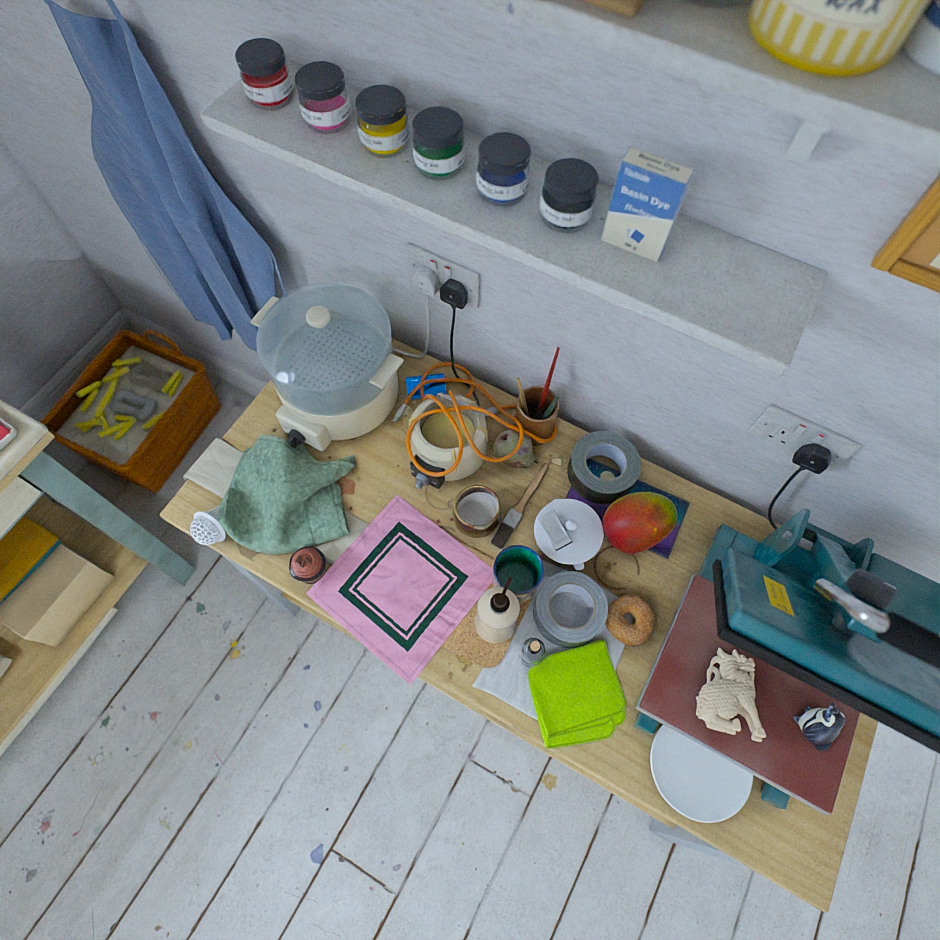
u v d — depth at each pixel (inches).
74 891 63.76
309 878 64.43
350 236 47.96
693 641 39.57
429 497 48.87
